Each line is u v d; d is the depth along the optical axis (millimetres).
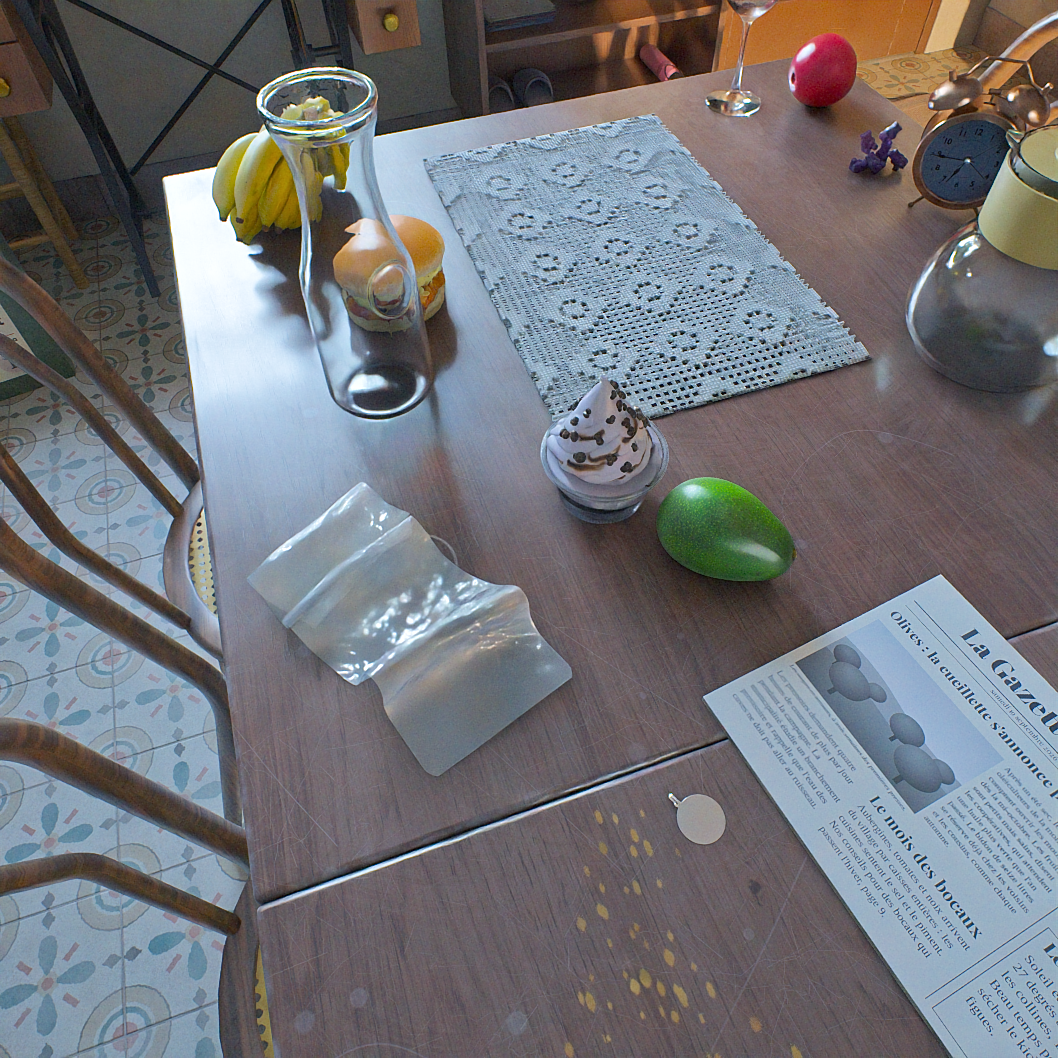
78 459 1718
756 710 534
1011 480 653
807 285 801
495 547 624
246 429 706
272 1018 440
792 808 495
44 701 1384
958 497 643
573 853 487
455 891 476
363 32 1725
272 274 838
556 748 527
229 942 735
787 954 452
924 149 820
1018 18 2607
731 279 816
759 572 564
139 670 1415
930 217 873
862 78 2658
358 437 697
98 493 1662
